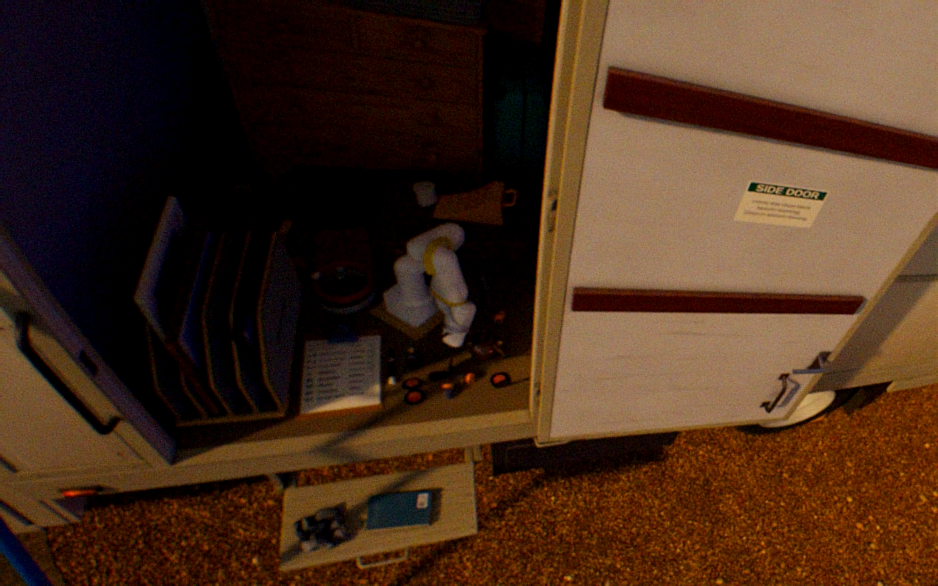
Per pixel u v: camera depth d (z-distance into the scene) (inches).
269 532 77.99
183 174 69.08
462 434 71.46
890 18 40.52
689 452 118.67
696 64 38.65
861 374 108.32
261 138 72.53
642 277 54.56
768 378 79.95
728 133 44.23
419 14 69.69
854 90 44.72
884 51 42.64
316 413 63.71
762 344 71.89
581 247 48.85
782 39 39.21
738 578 107.28
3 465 42.69
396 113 78.48
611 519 103.31
